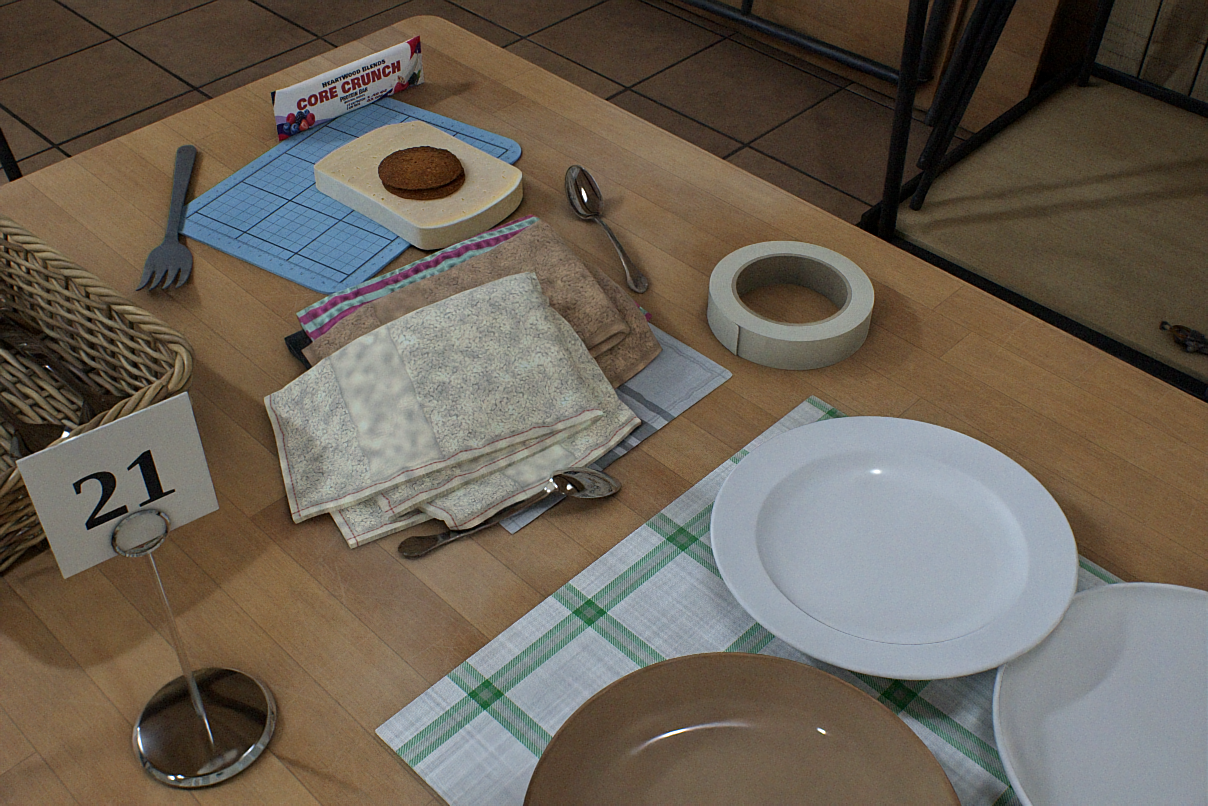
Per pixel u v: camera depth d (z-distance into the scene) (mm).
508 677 686
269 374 866
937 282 946
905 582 721
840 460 788
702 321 910
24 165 2413
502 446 789
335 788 640
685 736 652
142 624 713
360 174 1005
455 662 696
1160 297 1877
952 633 690
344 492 774
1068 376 870
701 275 950
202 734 650
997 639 673
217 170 1048
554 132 1094
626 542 756
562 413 809
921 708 674
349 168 1011
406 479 772
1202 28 2259
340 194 1004
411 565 745
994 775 645
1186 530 770
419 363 801
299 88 1060
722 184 1038
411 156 1003
